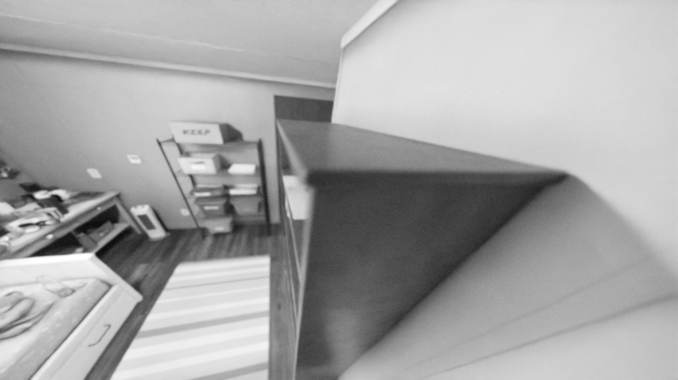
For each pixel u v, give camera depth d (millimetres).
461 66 274
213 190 1938
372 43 503
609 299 160
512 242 226
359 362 722
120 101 1496
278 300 1629
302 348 428
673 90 131
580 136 172
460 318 299
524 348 221
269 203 2482
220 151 1911
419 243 217
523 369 223
